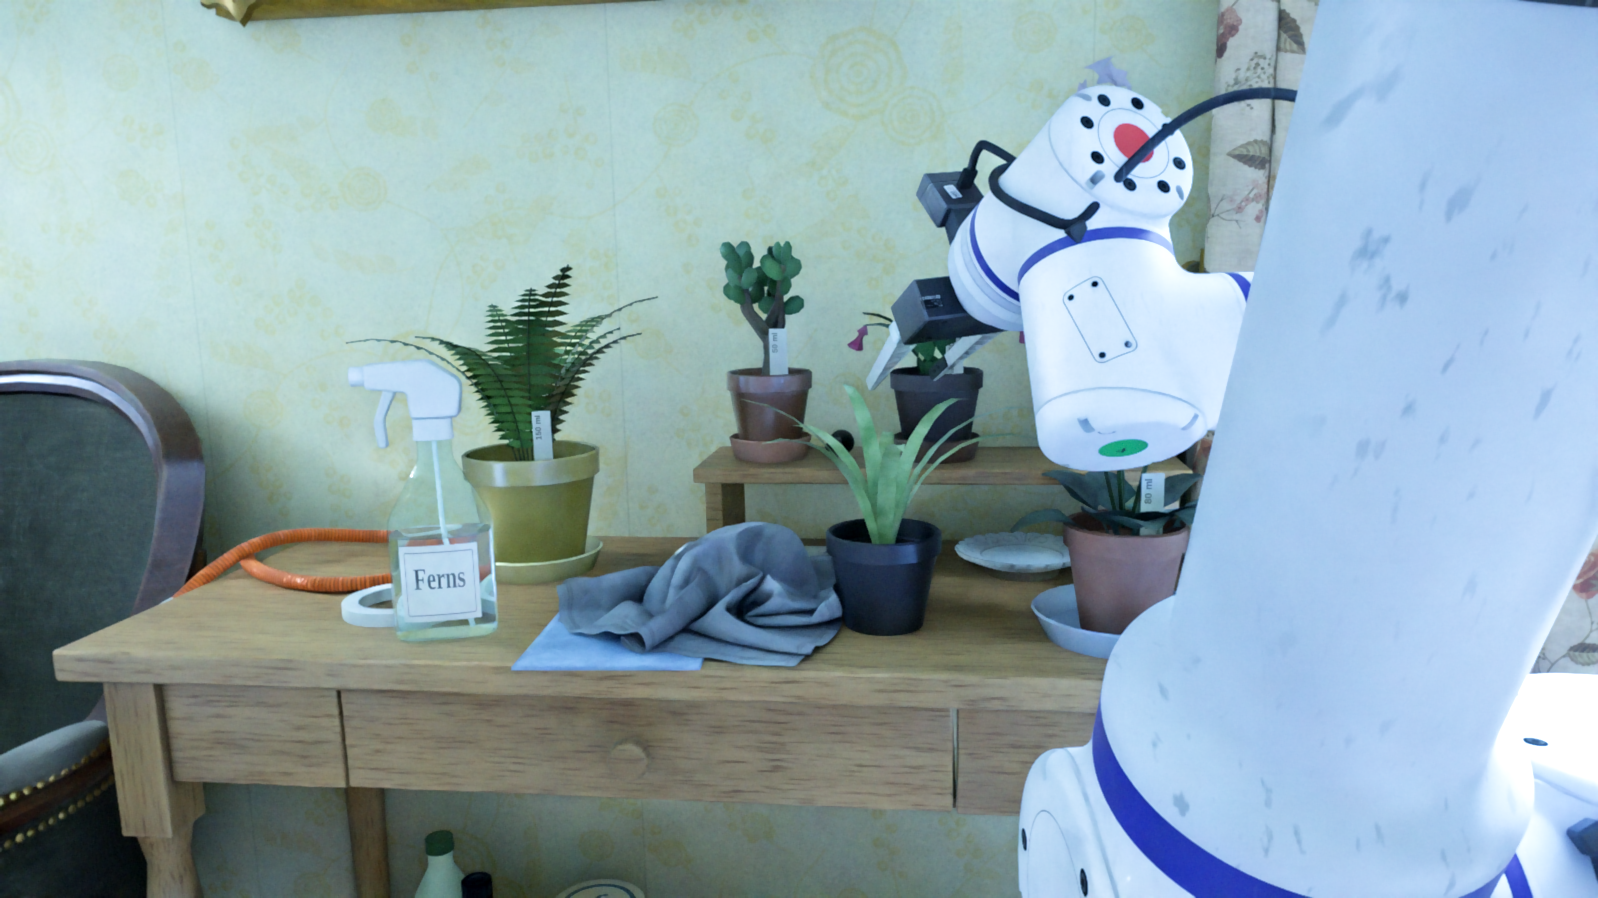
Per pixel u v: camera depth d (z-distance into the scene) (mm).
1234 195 1024
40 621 1292
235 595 1075
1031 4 1154
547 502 1085
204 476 1247
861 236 1216
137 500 1259
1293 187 316
